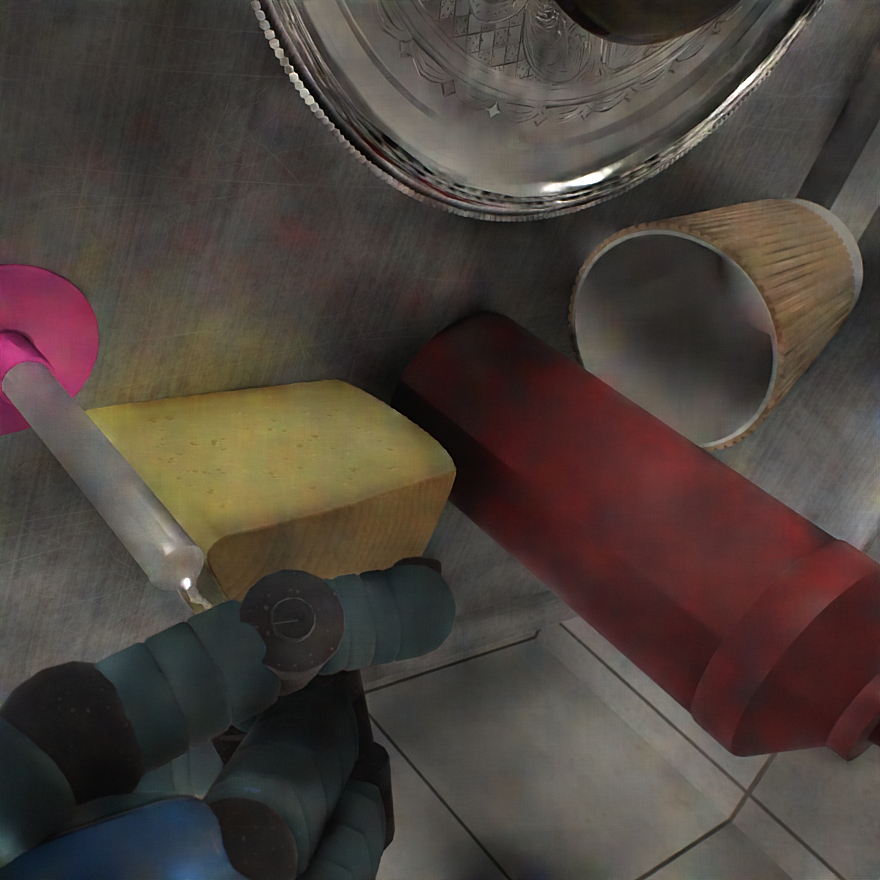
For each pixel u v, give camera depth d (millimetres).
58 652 376
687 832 696
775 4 394
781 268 410
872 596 318
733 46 393
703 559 328
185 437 320
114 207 292
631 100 376
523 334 415
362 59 286
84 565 360
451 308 412
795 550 324
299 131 318
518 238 415
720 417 459
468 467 389
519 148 348
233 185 313
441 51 306
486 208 344
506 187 348
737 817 718
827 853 674
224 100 296
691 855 678
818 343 440
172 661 150
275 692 157
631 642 347
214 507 287
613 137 376
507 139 345
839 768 664
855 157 526
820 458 647
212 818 135
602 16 226
